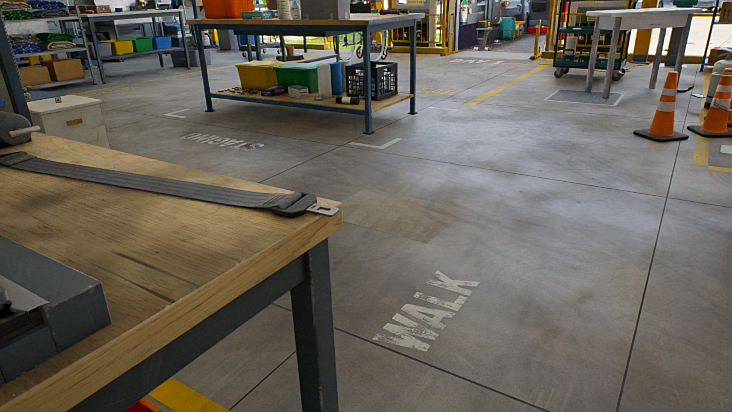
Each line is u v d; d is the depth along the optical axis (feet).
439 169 10.400
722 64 13.728
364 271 6.734
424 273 6.636
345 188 9.580
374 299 6.118
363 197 9.131
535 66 22.830
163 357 1.495
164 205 2.079
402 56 27.821
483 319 5.682
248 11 14.065
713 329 5.397
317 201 2.064
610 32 18.215
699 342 5.212
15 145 3.022
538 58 24.914
